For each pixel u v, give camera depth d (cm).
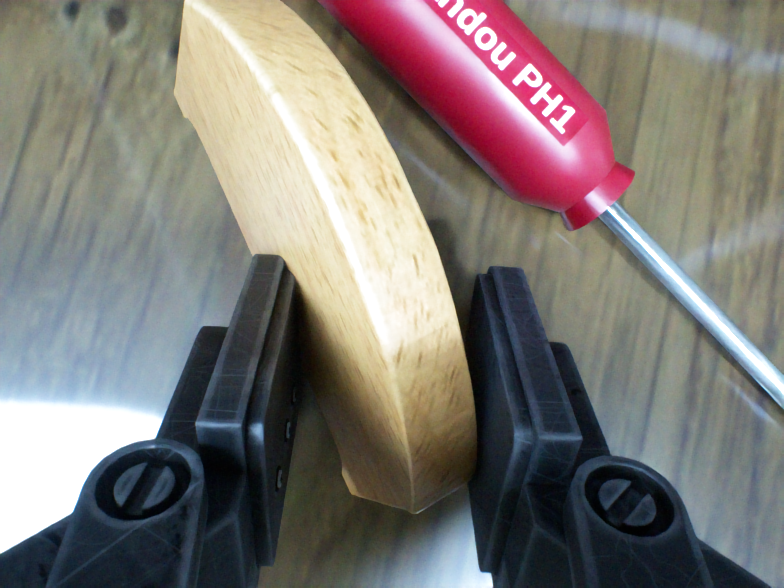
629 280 12.8
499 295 9.4
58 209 11.9
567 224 11.8
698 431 12.7
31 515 11.4
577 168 10.7
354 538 11.9
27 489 11.4
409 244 7.8
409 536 12.0
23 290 11.7
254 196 9.9
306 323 10.0
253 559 8.2
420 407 8.2
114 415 11.7
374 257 7.6
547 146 10.6
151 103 12.2
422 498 8.9
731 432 12.7
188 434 7.7
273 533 8.5
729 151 13.3
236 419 6.9
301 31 8.5
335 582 11.8
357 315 8.0
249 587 8.6
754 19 13.6
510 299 9.3
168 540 5.9
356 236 7.6
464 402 8.6
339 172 7.6
